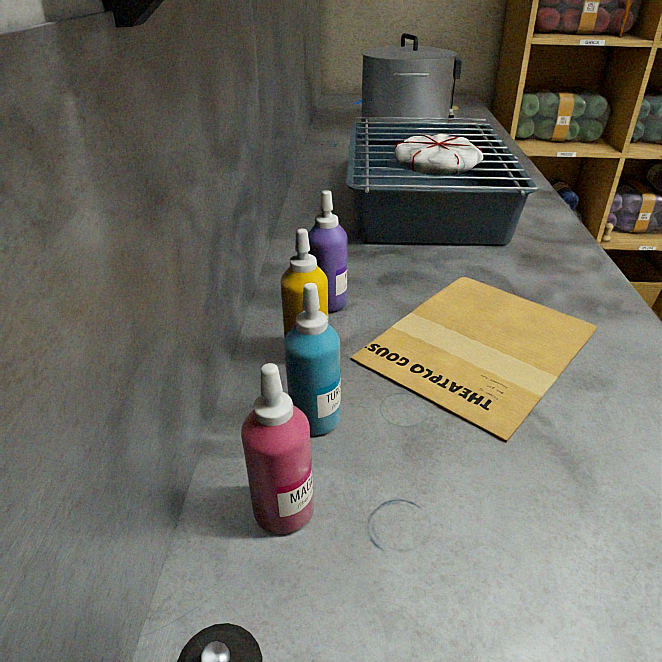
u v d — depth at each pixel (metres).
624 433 0.562
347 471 0.526
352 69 1.956
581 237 0.959
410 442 0.557
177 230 0.461
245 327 0.734
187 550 0.456
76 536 0.301
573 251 0.914
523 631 0.396
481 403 0.598
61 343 0.282
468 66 1.926
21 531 0.249
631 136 1.729
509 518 0.479
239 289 0.710
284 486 0.427
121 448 0.359
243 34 0.688
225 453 0.547
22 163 0.244
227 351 0.652
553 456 0.538
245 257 0.742
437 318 0.736
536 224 1.007
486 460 0.535
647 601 0.412
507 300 0.776
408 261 0.888
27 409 0.253
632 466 0.525
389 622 0.404
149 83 0.389
